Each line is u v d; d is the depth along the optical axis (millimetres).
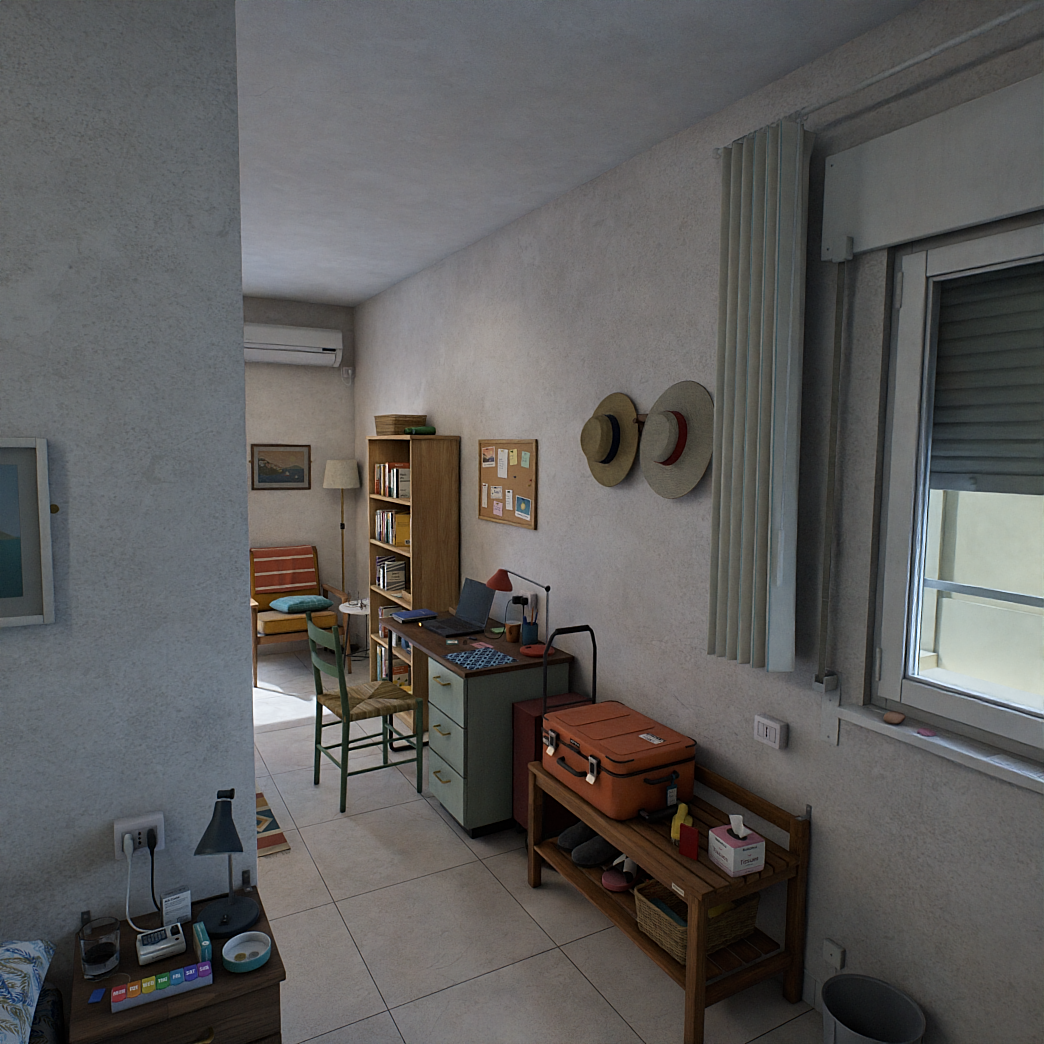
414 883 2883
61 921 1695
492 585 3320
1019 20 1667
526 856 3078
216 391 1755
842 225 2045
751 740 2453
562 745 2655
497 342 3907
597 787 2472
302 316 5894
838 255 2023
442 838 3213
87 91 1581
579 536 3300
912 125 1860
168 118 1658
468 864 3016
